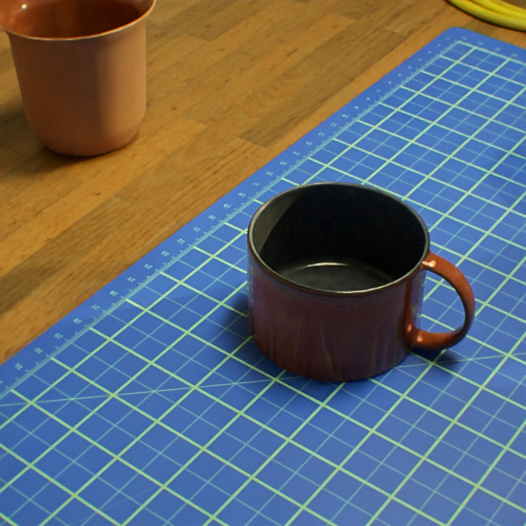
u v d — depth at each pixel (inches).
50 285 21.13
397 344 18.95
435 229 22.42
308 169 24.05
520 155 24.56
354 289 20.61
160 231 22.47
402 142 24.92
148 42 28.77
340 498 17.07
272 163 24.22
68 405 18.57
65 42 22.05
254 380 19.07
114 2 24.60
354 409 18.55
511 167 24.19
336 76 27.41
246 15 30.01
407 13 30.20
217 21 29.72
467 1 30.18
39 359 19.42
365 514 16.83
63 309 20.60
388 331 18.55
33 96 23.52
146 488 17.20
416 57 28.04
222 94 26.69
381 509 16.90
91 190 23.57
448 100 26.39
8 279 21.27
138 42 23.37
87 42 22.18
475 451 17.82
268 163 24.22
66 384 18.95
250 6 30.44
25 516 16.73
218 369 19.27
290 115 25.96
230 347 19.70
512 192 23.45
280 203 19.90
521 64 27.84
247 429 18.19
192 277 21.20
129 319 20.26
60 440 17.95
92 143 24.04
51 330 20.01
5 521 16.65
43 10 24.52
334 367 18.77
